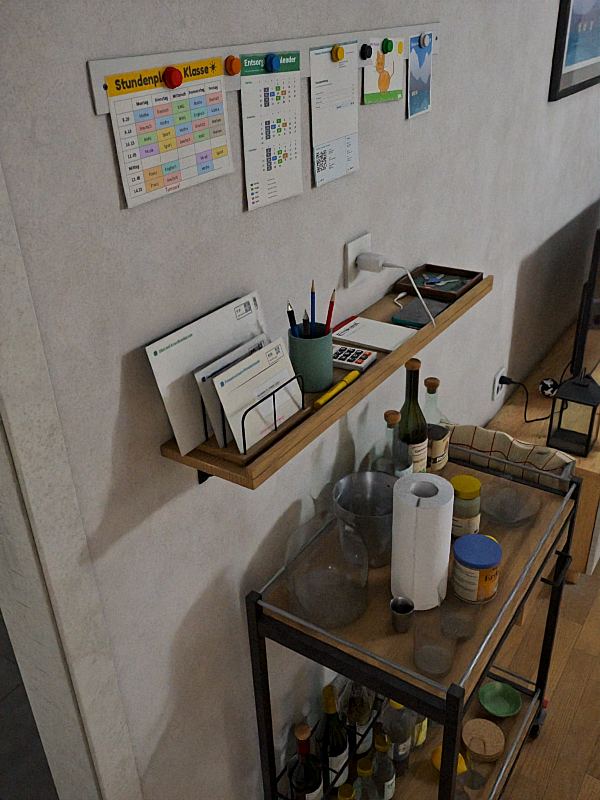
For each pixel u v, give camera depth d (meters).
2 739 2.027
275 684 1.576
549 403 2.549
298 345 1.153
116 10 0.822
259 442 1.040
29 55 0.747
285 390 1.096
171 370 0.995
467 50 1.612
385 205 1.467
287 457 1.041
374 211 1.435
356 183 1.351
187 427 1.020
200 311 1.067
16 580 0.972
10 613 1.030
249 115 1.047
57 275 0.840
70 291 0.861
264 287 1.187
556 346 2.953
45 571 0.925
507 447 1.689
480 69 1.695
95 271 0.886
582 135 2.560
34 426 0.850
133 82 0.860
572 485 1.553
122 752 1.150
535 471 1.607
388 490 1.460
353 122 1.283
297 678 1.664
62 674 1.019
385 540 1.368
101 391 0.941
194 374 0.992
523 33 1.864
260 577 1.408
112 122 0.848
